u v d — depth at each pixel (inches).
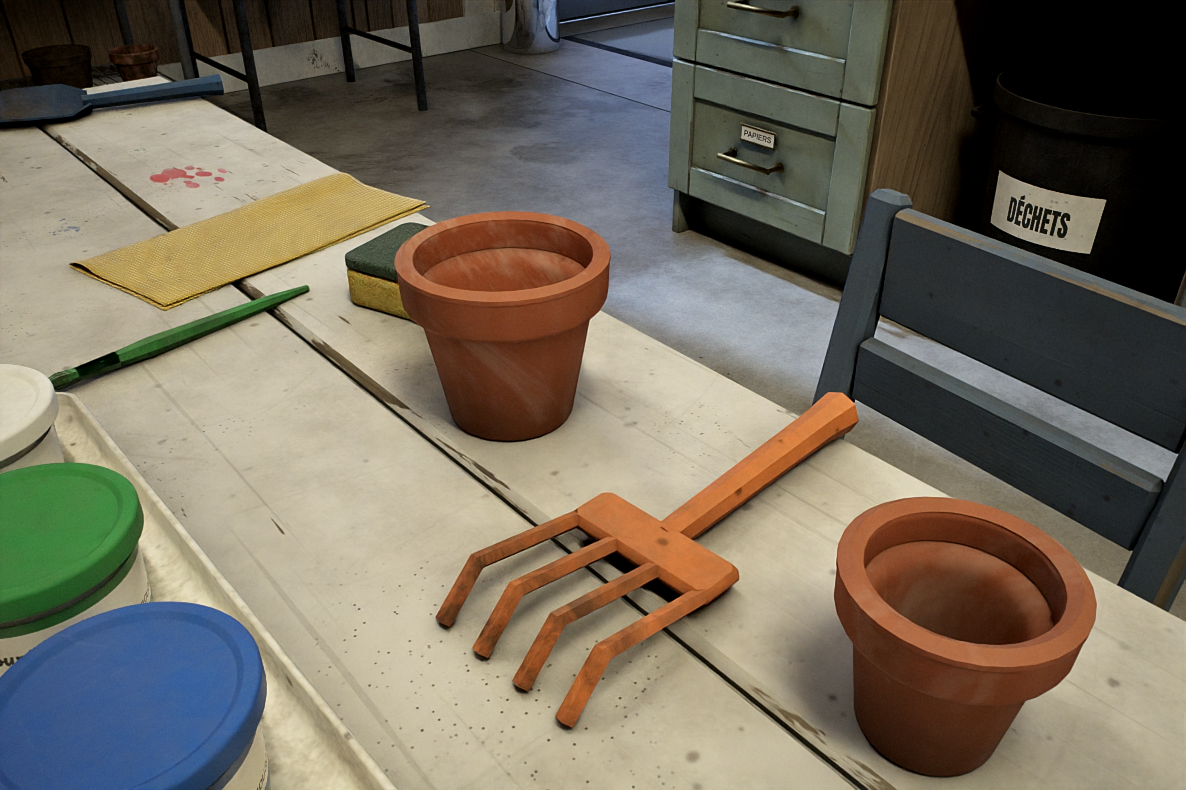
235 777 10.73
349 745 11.78
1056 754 12.64
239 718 10.42
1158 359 21.41
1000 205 61.92
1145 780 12.31
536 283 19.47
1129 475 22.29
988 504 49.59
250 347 21.82
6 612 12.03
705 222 79.41
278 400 19.94
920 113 63.70
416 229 24.30
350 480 17.64
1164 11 66.23
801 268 73.25
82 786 9.80
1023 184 59.65
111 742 10.25
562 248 19.12
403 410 19.76
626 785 12.26
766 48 65.14
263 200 28.91
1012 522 12.37
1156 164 55.67
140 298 23.85
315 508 16.97
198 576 15.06
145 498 16.22
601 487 17.45
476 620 14.69
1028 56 69.86
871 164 62.98
